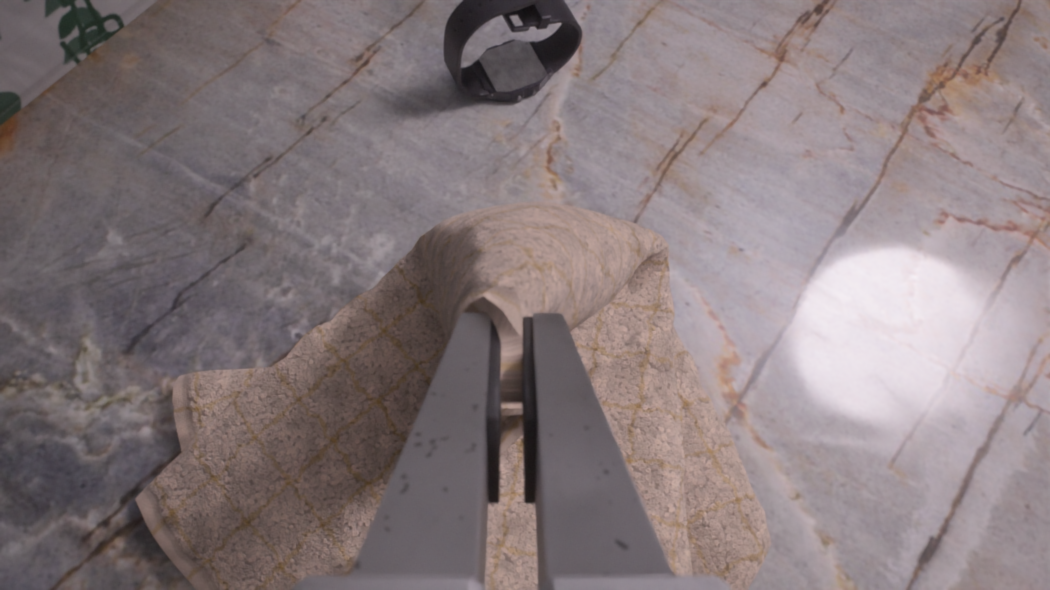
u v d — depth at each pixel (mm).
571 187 368
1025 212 372
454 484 99
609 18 408
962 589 305
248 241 351
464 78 377
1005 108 395
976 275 358
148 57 388
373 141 374
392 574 86
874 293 353
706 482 305
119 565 297
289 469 291
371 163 369
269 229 354
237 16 399
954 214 370
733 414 329
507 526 288
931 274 357
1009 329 348
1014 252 363
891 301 351
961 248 363
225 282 343
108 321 334
